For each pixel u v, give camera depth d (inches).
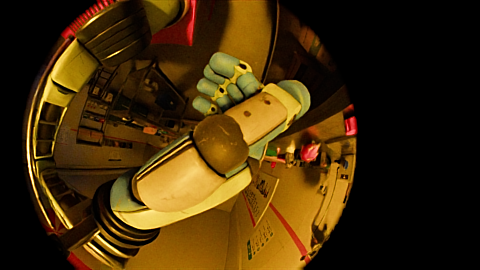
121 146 121.26
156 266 23.07
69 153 52.83
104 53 2.70
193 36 8.28
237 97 2.23
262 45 14.09
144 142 175.04
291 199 19.19
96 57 2.78
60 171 35.96
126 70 45.97
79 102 54.28
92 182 73.81
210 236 62.28
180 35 7.82
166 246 43.63
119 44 2.72
